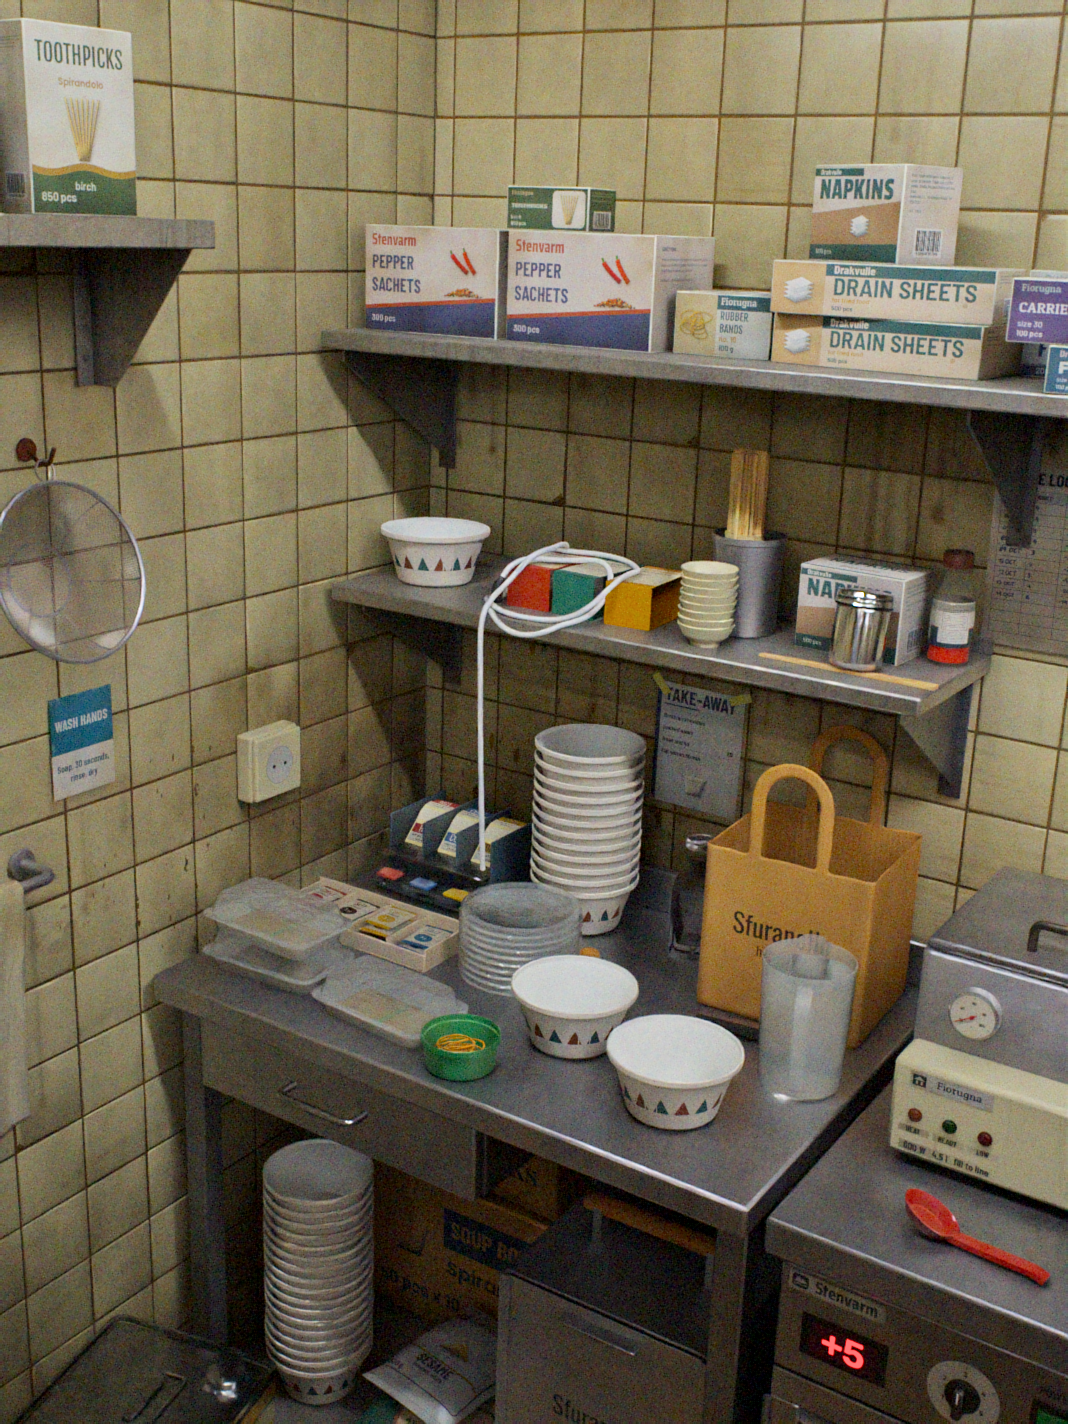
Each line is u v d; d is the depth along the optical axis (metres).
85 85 1.493
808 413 1.932
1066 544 1.790
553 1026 1.774
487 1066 1.751
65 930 1.857
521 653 2.256
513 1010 1.906
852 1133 1.672
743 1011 1.907
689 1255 1.874
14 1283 1.896
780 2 1.837
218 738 2.012
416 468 2.247
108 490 1.784
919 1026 1.633
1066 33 1.675
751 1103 1.722
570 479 2.145
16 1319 1.910
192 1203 2.078
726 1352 1.633
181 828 1.987
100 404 1.751
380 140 2.051
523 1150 1.848
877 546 1.921
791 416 1.946
